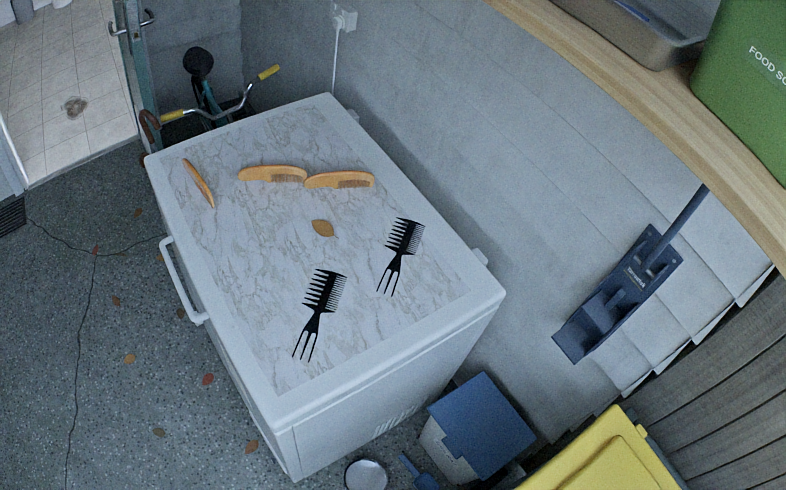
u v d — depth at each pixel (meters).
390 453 1.665
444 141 1.326
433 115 1.298
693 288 0.815
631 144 0.824
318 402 0.921
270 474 1.544
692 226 0.767
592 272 1.039
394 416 1.512
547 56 0.906
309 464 1.361
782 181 0.389
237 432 1.615
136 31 1.234
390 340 1.023
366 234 1.177
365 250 1.149
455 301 1.105
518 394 1.494
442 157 1.354
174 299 1.885
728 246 0.713
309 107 1.428
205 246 1.085
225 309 1.002
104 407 1.545
